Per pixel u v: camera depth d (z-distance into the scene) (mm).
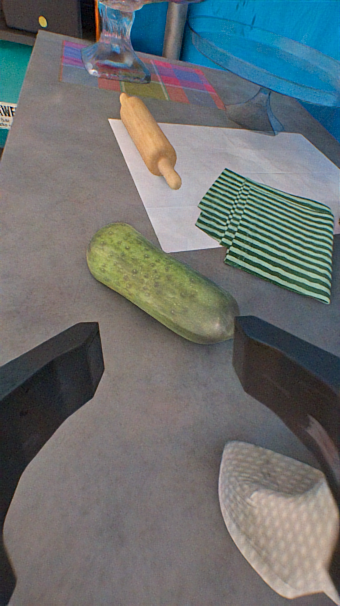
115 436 163
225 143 435
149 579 131
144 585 129
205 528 147
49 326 194
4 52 1055
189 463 163
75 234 251
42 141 327
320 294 266
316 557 128
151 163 313
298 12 649
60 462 150
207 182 354
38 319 195
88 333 98
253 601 134
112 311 212
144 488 151
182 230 287
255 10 814
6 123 1178
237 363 107
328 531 129
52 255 231
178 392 186
